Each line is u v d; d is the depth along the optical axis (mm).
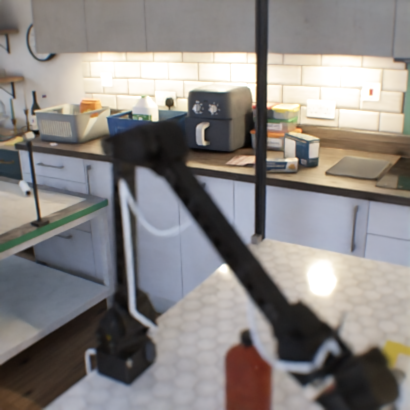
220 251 765
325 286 1454
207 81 2890
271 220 2267
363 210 2036
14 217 2360
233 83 2810
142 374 1106
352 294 1406
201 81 2909
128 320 1009
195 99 2563
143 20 2524
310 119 2647
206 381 1080
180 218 2524
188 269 2601
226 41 2335
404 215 1956
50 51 2904
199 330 1263
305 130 2670
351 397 638
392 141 2458
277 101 2709
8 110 3830
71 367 2446
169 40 2485
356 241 2092
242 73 2760
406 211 1948
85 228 2898
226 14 2293
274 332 726
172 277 2675
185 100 2998
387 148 2481
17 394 2259
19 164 3307
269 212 2259
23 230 2210
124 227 944
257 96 1596
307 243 2211
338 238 2130
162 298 2852
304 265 1581
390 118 2438
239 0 2240
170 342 1218
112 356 1064
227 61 2784
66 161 2809
